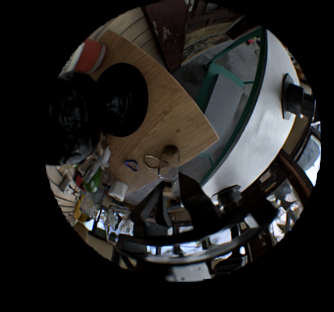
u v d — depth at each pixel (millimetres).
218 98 606
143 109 123
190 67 686
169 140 171
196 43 499
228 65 644
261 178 862
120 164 204
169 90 121
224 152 247
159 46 209
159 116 143
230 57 573
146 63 90
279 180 582
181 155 194
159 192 100
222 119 708
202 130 164
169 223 71
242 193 924
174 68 630
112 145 167
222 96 595
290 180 393
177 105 135
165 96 126
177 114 144
